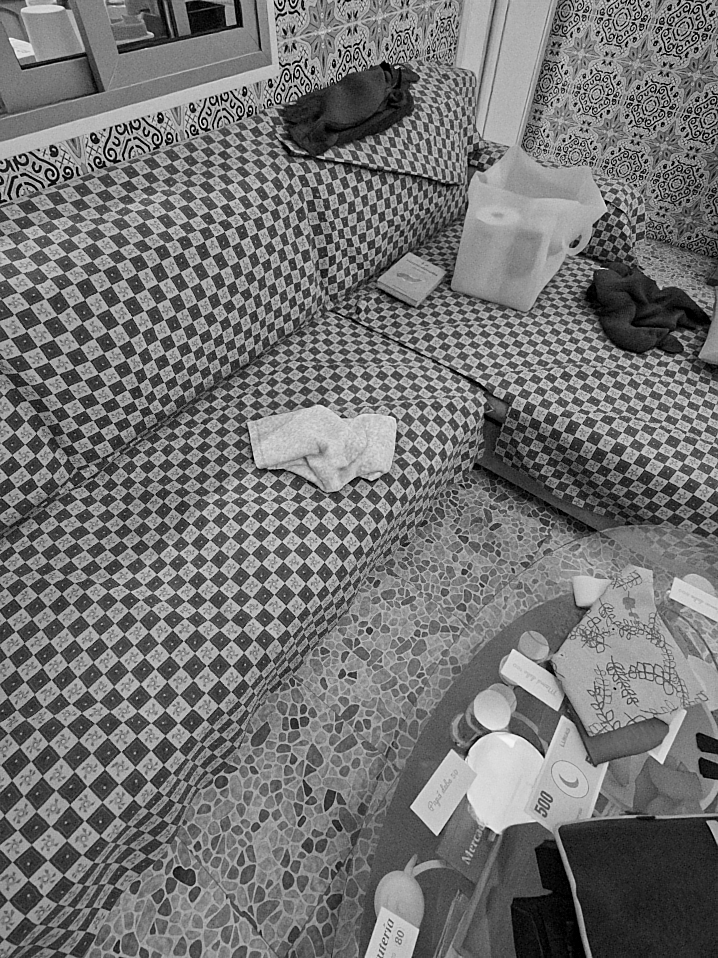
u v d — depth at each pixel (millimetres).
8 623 883
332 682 1240
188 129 1222
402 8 1576
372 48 1561
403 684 1240
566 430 1251
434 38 1768
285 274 1300
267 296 1272
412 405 1246
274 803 1081
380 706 1207
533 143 2787
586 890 544
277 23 1266
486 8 2417
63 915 727
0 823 712
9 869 688
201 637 887
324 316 1489
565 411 1264
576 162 2714
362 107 1376
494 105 2702
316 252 1403
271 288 1275
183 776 845
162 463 1125
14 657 848
